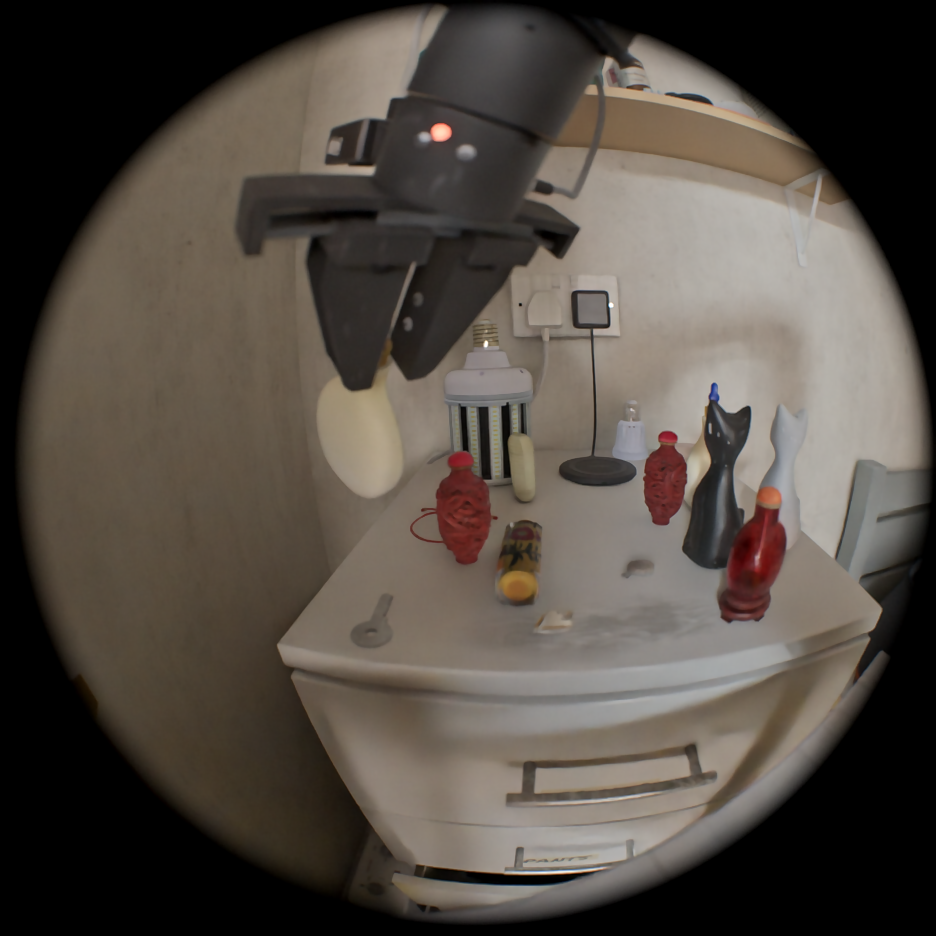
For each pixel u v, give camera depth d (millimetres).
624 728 189
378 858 507
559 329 532
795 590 208
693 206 479
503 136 97
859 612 161
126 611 265
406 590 267
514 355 585
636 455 522
